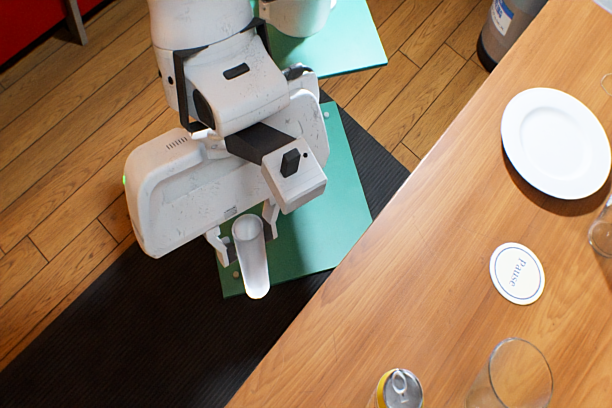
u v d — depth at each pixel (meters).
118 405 1.629
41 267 1.787
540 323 0.962
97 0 2.098
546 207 1.058
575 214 1.057
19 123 1.998
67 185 1.912
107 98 2.070
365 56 1.325
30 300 1.741
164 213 0.509
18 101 2.036
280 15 1.312
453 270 0.991
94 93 2.078
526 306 0.973
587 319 0.972
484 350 0.935
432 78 2.225
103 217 1.874
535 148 1.102
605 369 0.938
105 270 1.797
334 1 1.376
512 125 1.109
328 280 0.965
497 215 1.043
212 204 0.531
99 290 1.767
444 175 1.070
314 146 0.572
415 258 0.995
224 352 1.715
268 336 1.747
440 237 1.015
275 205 0.580
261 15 1.340
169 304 1.765
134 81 2.110
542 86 1.179
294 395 0.882
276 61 1.299
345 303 0.951
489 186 1.068
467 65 2.266
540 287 0.987
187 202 0.517
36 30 2.000
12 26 1.915
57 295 1.754
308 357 0.908
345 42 1.338
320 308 0.944
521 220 1.043
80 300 1.748
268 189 0.559
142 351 1.699
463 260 1.000
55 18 2.037
